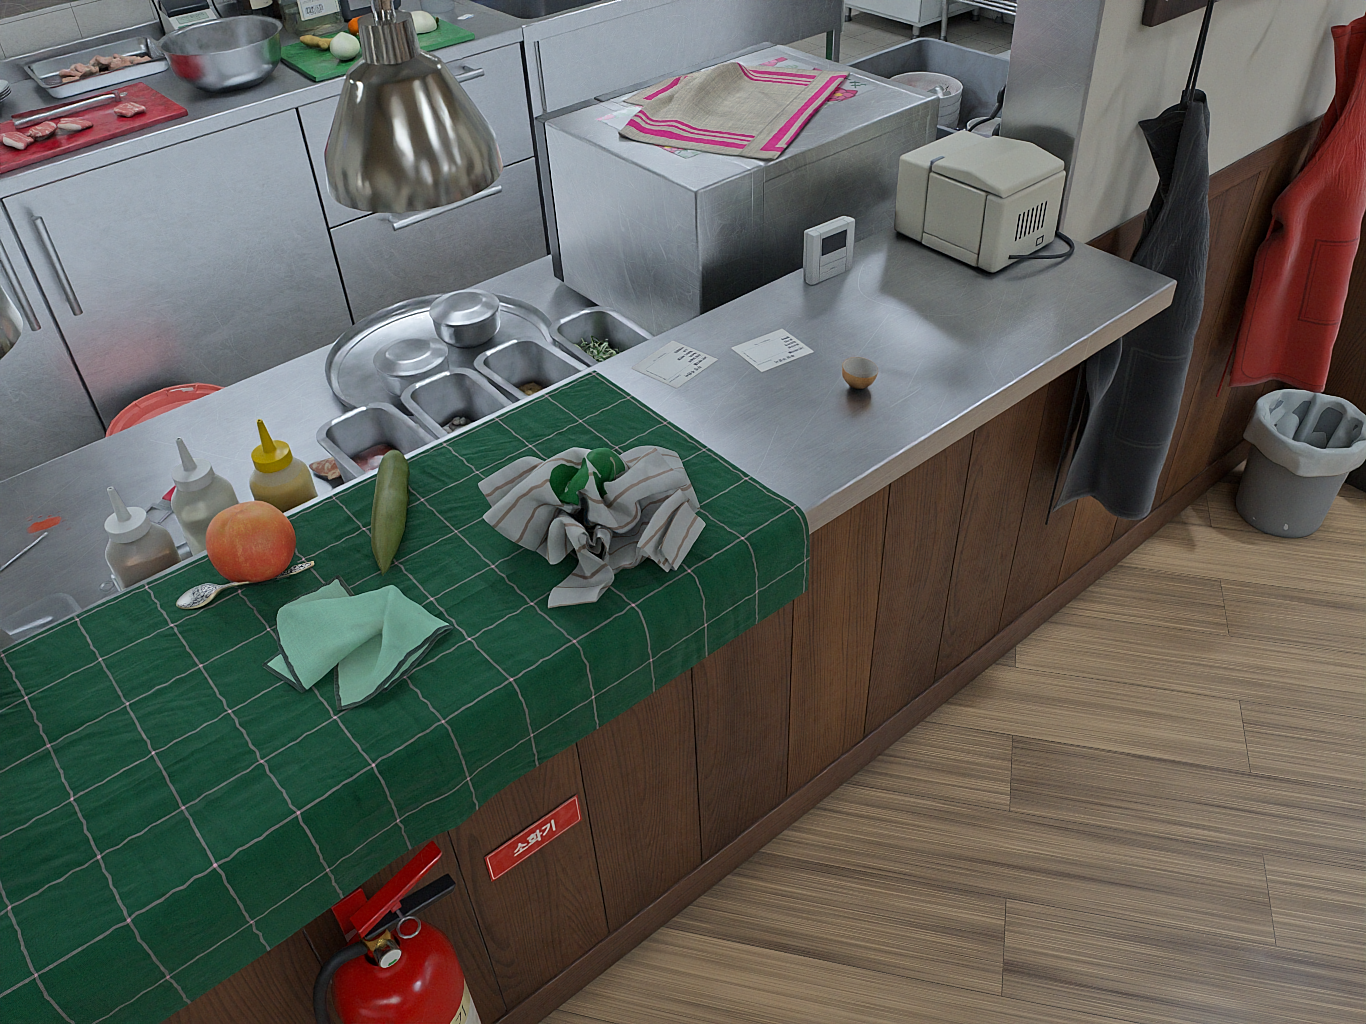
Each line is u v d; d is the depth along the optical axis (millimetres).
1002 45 5223
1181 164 1580
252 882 865
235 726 958
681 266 1530
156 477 1487
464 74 2841
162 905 827
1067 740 2127
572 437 1261
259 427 1182
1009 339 1384
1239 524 2577
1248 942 1795
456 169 910
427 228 3059
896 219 1597
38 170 2336
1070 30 1440
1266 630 2319
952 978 1776
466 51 2855
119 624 1060
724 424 1270
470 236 3164
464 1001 1286
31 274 2445
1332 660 2248
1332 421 2506
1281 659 2256
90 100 2546
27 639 1049
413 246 3058
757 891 1912
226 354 2851
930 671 2097
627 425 1275
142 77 2763
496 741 983
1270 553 2498
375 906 1168
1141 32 1493
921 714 2158
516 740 1002
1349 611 2350
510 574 1092
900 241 1595
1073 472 1954
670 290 1579
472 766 977
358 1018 1199
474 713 960
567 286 1840
